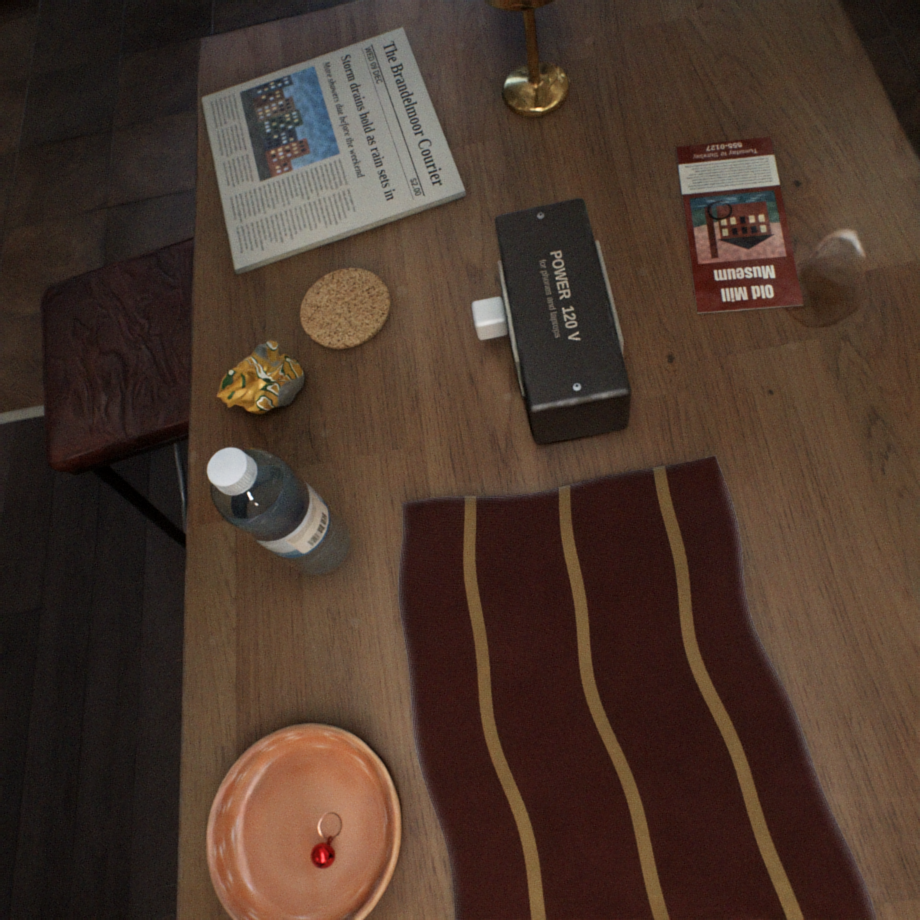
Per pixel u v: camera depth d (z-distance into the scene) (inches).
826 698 23.87
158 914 57.85
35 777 63.36
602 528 26.97
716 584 25.58
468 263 32.43
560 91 34.73
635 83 34.93
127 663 65.98
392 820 23.47
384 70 37.26
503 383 29.93
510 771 24.36
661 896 22.43
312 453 30.02
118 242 85.35
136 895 58.61
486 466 28.68
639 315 30.19
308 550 25.28
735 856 22.54
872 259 29.59
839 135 32.08
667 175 32.64
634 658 25.13
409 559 27.58
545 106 34.57
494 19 37.96
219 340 32.85
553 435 27.92
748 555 25.94
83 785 62.48
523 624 26.11
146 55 97.18
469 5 38.63
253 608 27.89
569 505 27.45
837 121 32.38
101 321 47.48
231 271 34.24
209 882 24.52
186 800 25.62
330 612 27.39
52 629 68.30
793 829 22.53
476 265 32.33
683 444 27.83
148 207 86.74
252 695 26.66
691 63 34.88
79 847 60.63
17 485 74.82
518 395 29.63
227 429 31.04
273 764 25.31
